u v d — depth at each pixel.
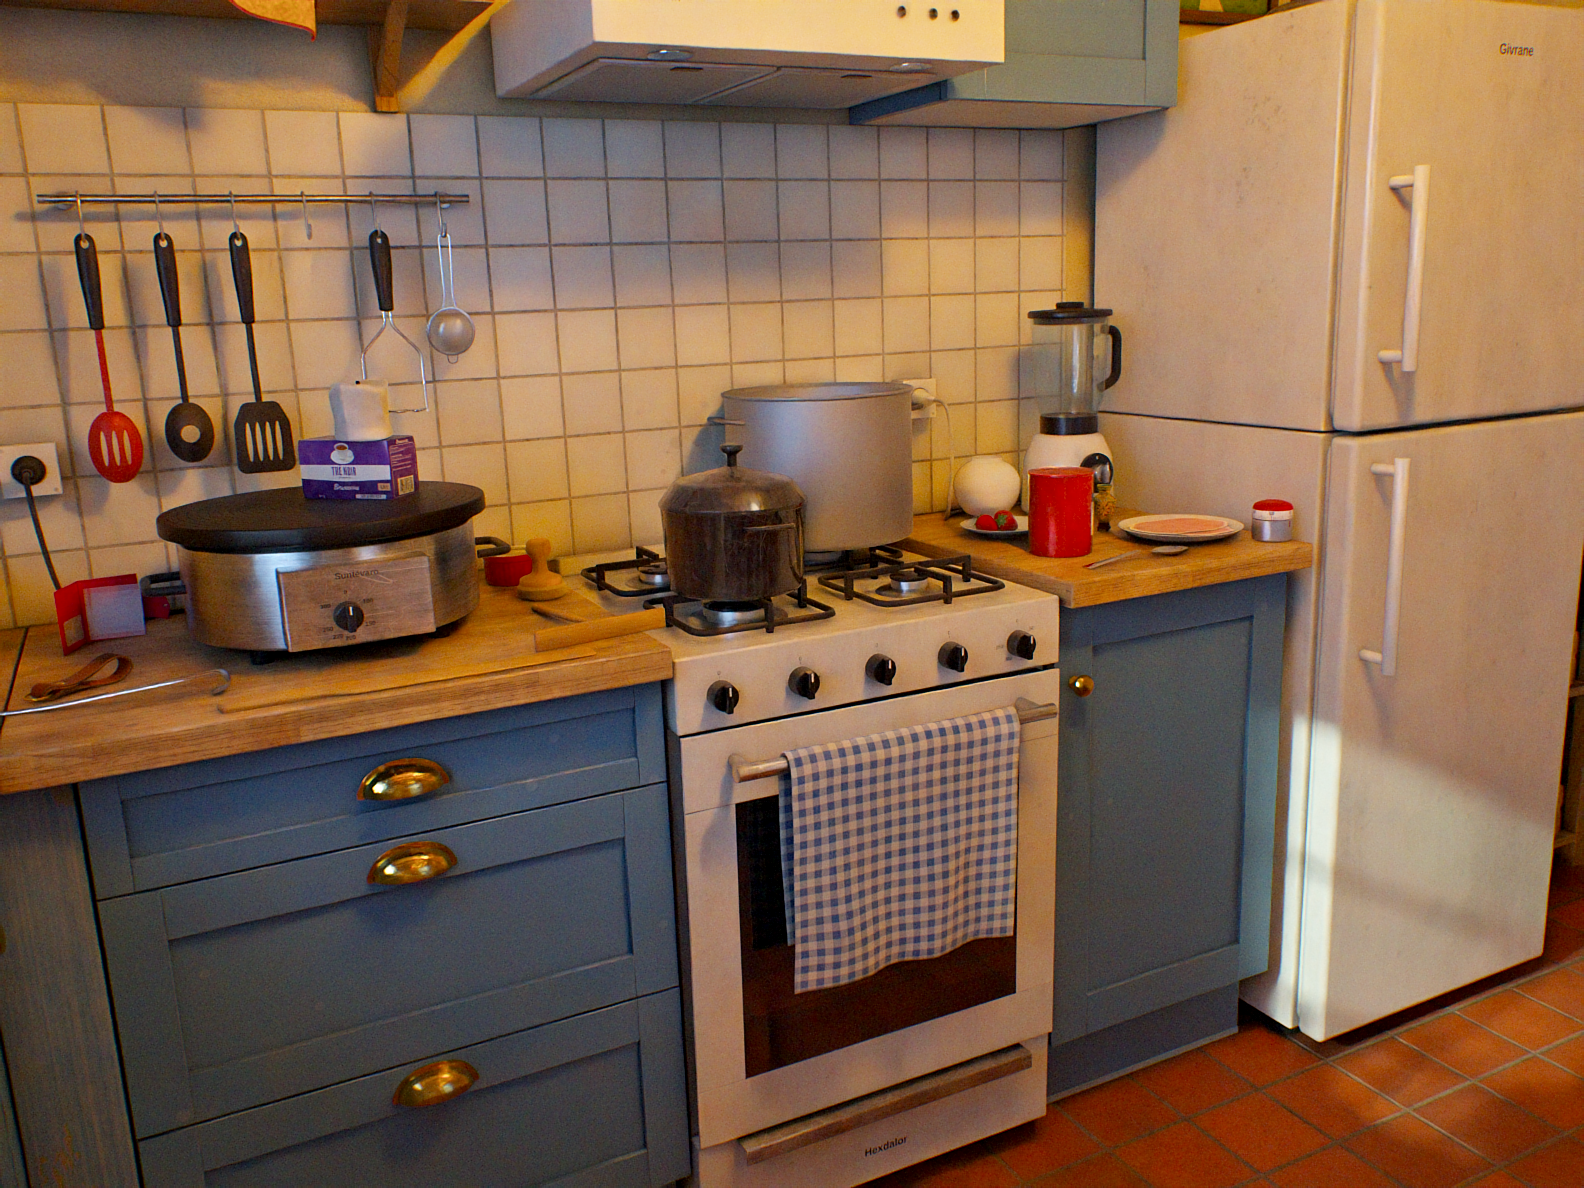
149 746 1.339
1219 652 2.078
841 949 1.705
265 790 1.446
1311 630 2.128
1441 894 2.308
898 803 1.715
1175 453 2.349
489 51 1.957
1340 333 1.999
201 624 1.584
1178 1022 2.276
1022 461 2.532
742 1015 1.749
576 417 2.112
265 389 1.894
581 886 1.643
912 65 1.796
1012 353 2.476
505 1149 1.662
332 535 1.511
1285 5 2.165
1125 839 2.059
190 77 1.787
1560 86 2.063
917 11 1.749
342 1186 1.572
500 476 2.073
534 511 2.109
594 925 1.662
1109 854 2.049
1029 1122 2.118
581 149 2.038
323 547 1.533
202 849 1.420
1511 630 2.261
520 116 1.994
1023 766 1.890
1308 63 1.986
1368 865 2.201
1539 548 2.254
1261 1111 2.125
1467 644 2.213
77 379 1.785
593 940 1.665
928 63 1.803
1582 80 2.084
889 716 1.766
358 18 1.819
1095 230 2.460
